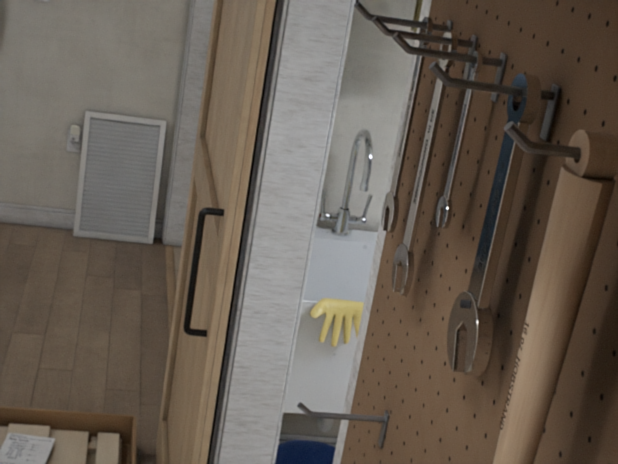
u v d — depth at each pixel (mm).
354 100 3134
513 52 711
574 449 563
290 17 1986
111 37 4927
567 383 579
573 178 492
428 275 845
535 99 617
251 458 2312
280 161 2083
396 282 858
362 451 989
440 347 797
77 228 5123
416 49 712
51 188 5136
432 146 806
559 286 505
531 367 523
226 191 2152
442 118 851
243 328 2199
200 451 2288
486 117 750
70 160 5102
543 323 514
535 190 650
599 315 550
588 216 491
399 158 886
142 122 5069
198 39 4892
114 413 3634
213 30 2908
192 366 2666
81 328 4206
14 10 4818
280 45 2007
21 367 3829
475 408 712
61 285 4564
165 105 5079
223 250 2131
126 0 4878
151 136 5099
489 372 694
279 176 2093
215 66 2908
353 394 1125
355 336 2720
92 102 5020
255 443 2300
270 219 2123
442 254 816
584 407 556
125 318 4359
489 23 764
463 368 692
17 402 3596
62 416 3387
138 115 5076
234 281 2352
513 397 536
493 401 681
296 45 2006
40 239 5022
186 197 5153
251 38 1997
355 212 3260
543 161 642
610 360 534
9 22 4833
